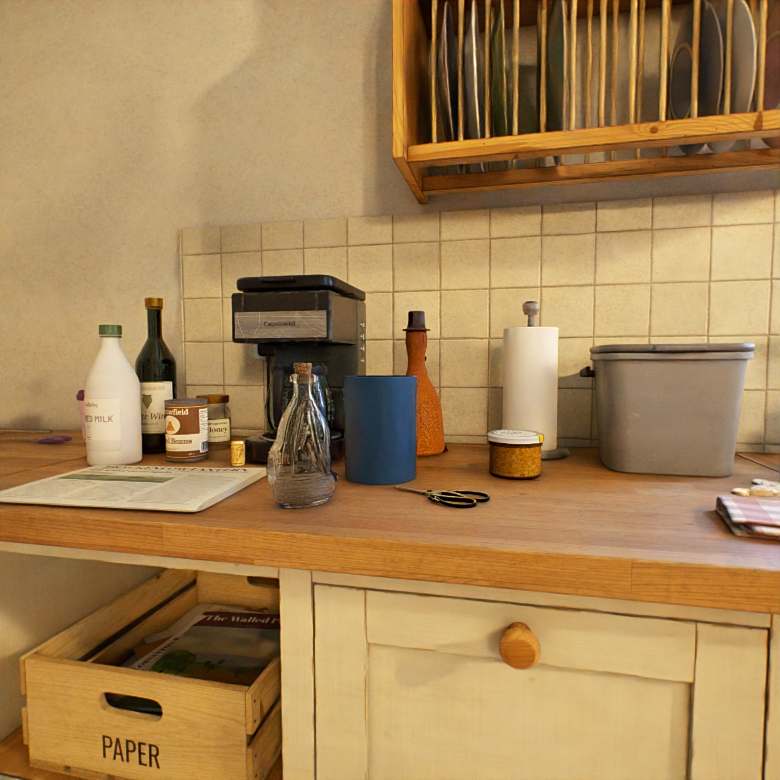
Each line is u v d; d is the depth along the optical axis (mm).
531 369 921
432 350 1101
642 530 533
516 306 1057
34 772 721
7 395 1372
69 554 644
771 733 477
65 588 895
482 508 614
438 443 944
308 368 623
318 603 572
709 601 446
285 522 563
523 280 1051
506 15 994
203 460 917
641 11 914
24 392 1359
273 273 1172
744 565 442
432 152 852
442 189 1000
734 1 757
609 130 790
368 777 579
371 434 725
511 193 1054
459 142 841
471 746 551
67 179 1289
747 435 977
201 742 665
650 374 776
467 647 537
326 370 938
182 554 561
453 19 1005
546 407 927
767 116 743
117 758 696
